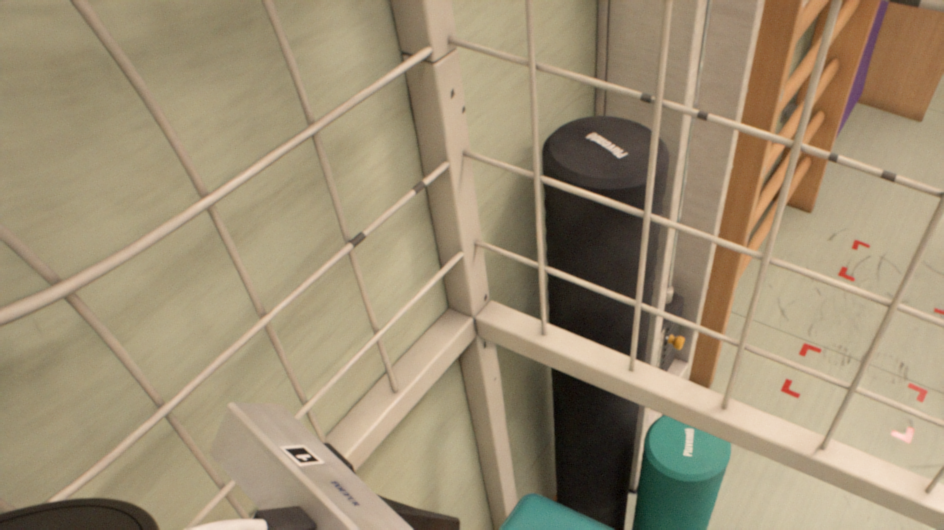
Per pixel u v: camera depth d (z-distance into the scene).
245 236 0.499
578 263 0.820
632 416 1.094
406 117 0.599
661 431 1.120
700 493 1.115
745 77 1.031
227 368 0.536
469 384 0.892
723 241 0.580
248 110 0.460
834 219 2.202
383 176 0.605
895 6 2.362
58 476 0.447
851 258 2.098
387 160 0.601
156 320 0.461
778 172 1.762
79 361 0.428
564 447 1.149
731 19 0.975
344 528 0.233
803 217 2.198
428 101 0.580
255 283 0.526
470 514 1.102
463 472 1.013
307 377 0.626
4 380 0.402
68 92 0.383
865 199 2.275
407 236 0.672
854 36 1.773
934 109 2.639
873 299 0.554
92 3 0.384
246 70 0.450
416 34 0.536
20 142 0.375
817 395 1.785
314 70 0.493
